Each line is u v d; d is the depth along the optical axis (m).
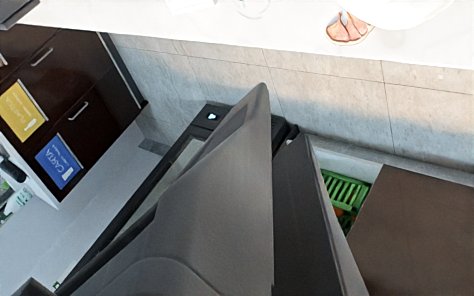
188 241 0.054
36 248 3.141
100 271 0.057
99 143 2.941
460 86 1.546
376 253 1.619
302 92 2.092
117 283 0.051
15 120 2.502
